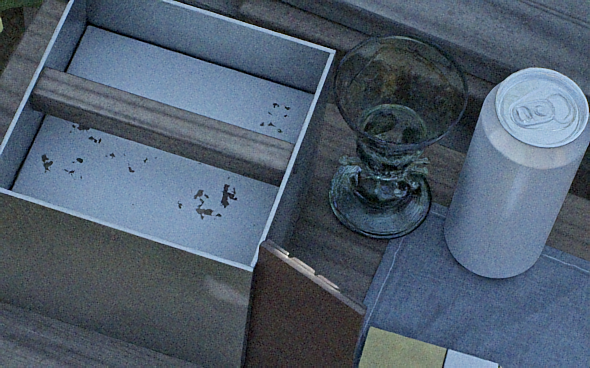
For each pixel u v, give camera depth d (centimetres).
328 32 117.1
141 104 99.7
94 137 103.4
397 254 112.4
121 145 103.3
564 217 114.9
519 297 111.7
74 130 103.5
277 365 103.7
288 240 111.3
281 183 97.8
